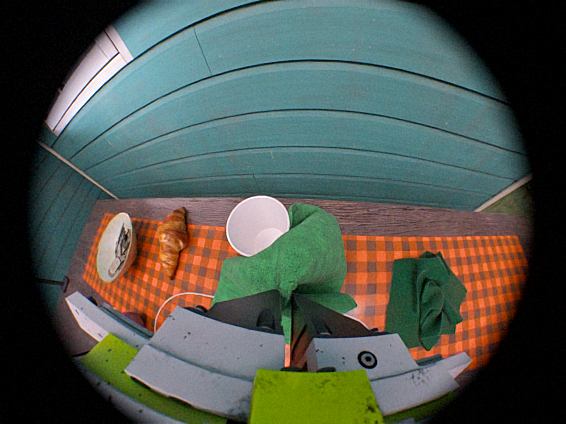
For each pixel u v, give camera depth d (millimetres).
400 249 243
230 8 134
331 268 174
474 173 332
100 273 234
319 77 251
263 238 282
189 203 356
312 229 164
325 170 513
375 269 238
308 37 178
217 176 609
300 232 152
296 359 58
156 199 386
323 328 65
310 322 66
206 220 327
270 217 259
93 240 375
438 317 163
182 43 178
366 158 432
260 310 71
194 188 695
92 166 547
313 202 311
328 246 161
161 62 204
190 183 660
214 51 204
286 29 169
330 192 618
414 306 186
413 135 312
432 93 200
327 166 495
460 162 320
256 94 303
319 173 530
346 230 277
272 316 69
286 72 250
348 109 307
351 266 248
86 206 882
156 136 408
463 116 206
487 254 185
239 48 203
